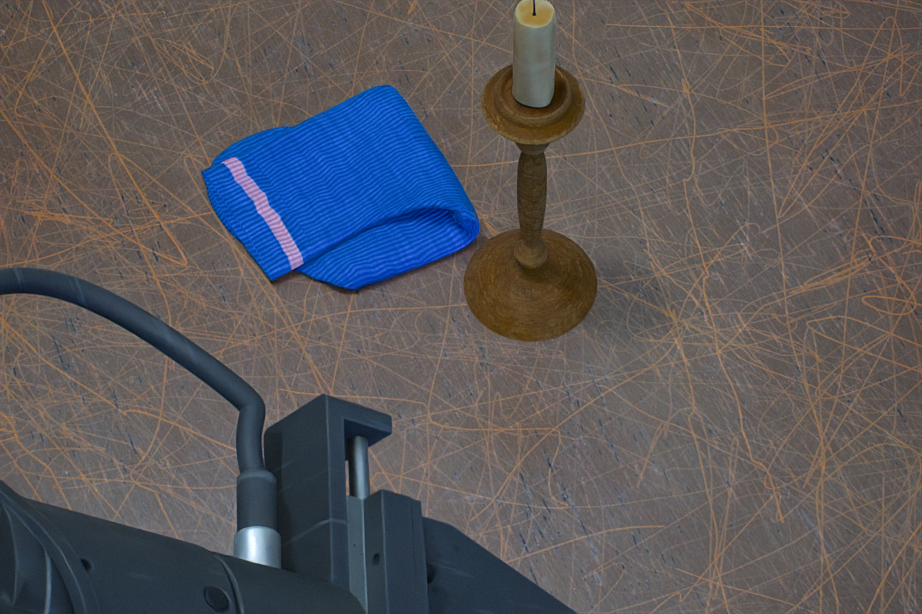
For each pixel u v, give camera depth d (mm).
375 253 924
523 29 763
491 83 815
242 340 914
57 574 405
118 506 873
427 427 890
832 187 951
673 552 857
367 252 925
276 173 952
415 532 490
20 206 954
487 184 955
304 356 909
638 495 871
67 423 894
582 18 1005
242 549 476
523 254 898
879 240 935
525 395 897
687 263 931
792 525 862
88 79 992
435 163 943
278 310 922
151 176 961
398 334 914
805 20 1002
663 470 877
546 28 763
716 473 876
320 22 1007
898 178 953
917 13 1004
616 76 986
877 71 986
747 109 975
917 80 982
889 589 846
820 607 842
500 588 511
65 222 949
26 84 991
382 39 1001
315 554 483
